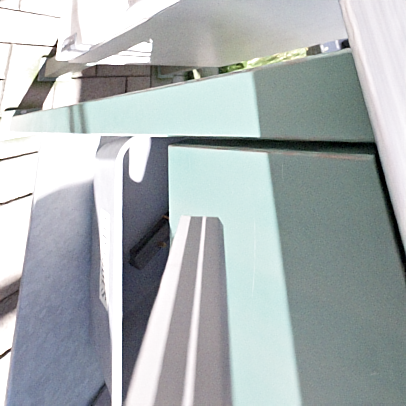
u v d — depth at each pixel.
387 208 0.071
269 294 0.089
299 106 0.096
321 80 0.092
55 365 0.315
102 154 0.392
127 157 0.462
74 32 0.345
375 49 0.057
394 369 0.064
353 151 0.084
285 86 0.102
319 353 0.076
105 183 0.361
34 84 0.563
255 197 0.100
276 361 0.084
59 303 0.333
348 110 0.084
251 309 0.093
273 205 0.094
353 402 0.069
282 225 0.091
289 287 0.085
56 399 0.308
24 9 0.585
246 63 1.245
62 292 0.339
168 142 0.552
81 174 0.394
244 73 0.117
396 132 0.051
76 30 0.340
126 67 0.777
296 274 0.084
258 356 0.088
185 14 0.249
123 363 0.326
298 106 0.096
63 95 0.607
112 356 0.285
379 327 0.068
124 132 0.184
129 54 0.407
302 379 0.078
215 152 0.118
